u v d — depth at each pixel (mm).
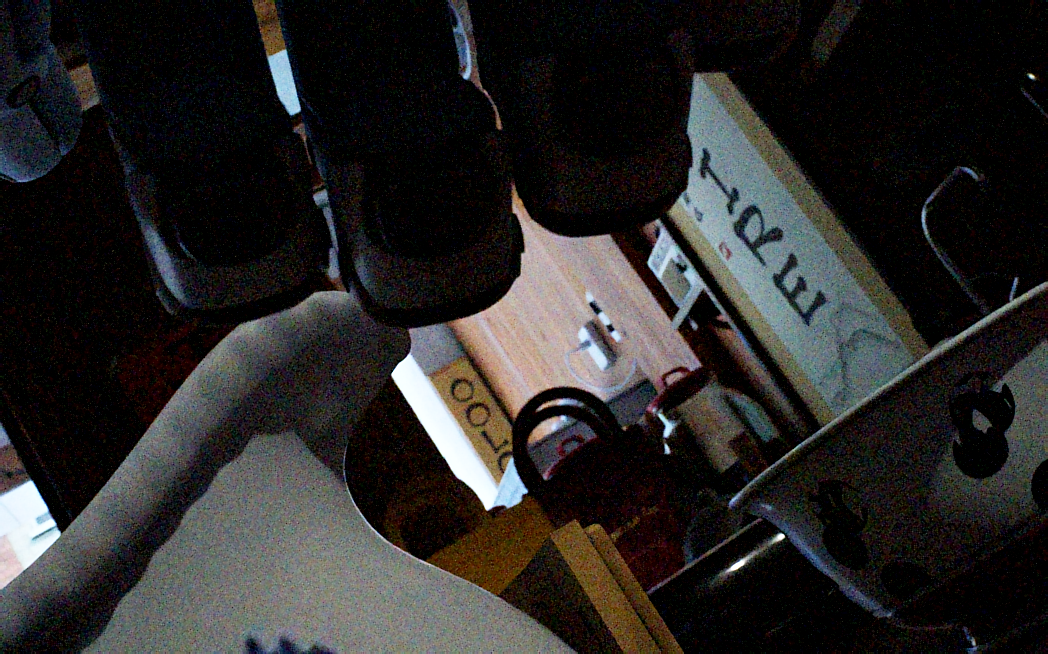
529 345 4095
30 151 150
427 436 2302
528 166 112
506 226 107
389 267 106
